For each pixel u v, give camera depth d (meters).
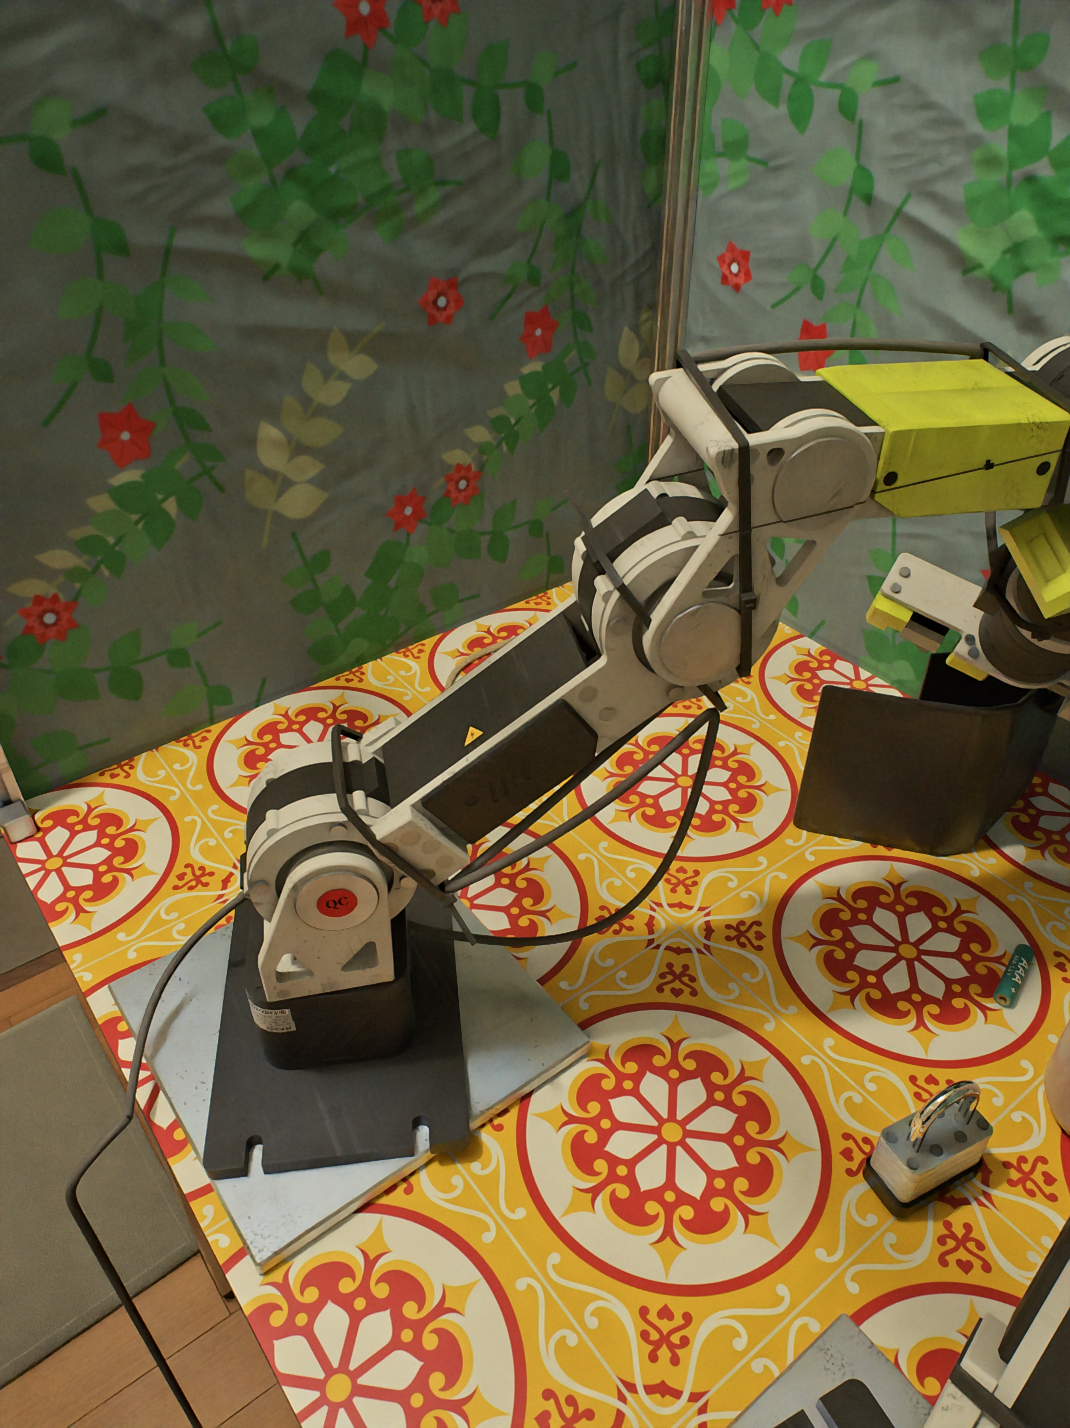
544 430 0.844
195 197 0.597
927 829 0.666
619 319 0.834
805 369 0.776
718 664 0.426
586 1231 0.488
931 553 0.748
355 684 0.830
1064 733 0.716
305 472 0.730
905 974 0.603
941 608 0.578
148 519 0.676
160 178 0.582
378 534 0.795
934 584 0.583
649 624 0.413
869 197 0.681
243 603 0.752
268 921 0.479
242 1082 0.529
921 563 0.587
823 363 0.760
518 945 0.567
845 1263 0.476
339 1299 0.464
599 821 0.705
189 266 0.614
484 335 0.764
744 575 0.399
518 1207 0.497
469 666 0.848
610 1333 0.453
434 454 0.789
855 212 0.694
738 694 0.817
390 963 0.498
